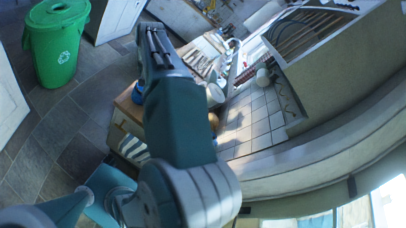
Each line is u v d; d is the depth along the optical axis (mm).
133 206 195
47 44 474
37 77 694
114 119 697
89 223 677
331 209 295
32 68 668
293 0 1646
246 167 508
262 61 888
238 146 654
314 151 323
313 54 247
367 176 219
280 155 421
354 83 234
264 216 513
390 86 128
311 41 456
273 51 454
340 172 313
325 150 295
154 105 138
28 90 614
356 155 240
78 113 1067
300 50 499
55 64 704
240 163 578
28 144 517
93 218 325
